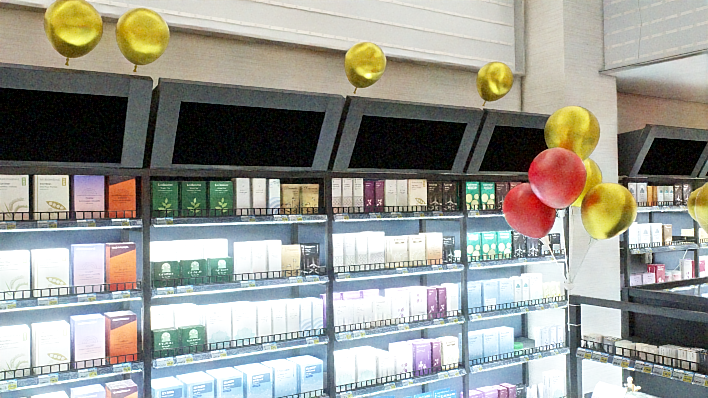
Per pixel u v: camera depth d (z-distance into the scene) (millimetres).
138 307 3052
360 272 3265
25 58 2828
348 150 3172
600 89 4418
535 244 4019
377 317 3357
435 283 4050
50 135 2440
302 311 3117
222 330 2889
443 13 4149
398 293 3431
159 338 2739
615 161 4494
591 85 4366
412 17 4009
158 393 2729
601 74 4427
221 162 2860
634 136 4462
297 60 3566
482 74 3571
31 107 2358
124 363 2633
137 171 2673
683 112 5650
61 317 2869
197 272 2831
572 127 2541
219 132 2783
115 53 3036
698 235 4981
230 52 3351
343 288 3678
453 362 3636
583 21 4332
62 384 2866
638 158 4456
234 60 3362
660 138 4478
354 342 3712
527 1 4477
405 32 3977
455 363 3615
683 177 4879
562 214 2541
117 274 2647
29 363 2466
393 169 3381
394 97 3927
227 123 2781
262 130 2883
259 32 3438
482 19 4332
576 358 2595
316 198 3179
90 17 2371
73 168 2539
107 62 3016
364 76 3081
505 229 4397
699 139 4726
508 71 3551
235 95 2730
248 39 3376
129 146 2609
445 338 3655
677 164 4755
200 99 2661
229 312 2909
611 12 4400
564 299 4221
